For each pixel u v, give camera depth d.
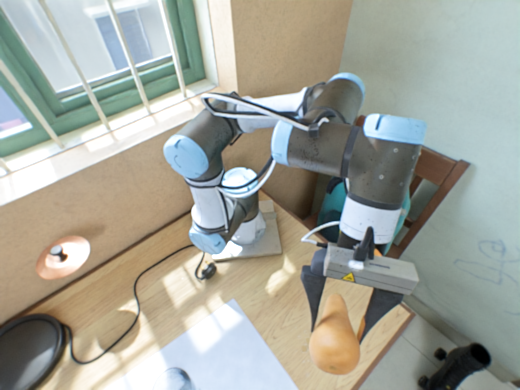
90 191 0.654
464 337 1.247
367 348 0.639
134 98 0.754
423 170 0.942
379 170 0.292
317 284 0.370
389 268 0.281
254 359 0.629
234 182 0.678
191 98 0.788
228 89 0.801
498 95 0.718
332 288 0.733
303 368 0.616
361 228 0.316
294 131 0.326
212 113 0.462
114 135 0.684
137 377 0.612
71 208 0.647
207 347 0.647
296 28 0.778
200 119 0.455
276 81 0.849
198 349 0.645
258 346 0.646
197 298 0.724
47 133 0.667
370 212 0.307
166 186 0.804
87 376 0.616
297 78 0.905
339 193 0.980
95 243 0.753
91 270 0.782
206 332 0.669
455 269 1.103
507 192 0.819
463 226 0.980
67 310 0.711
